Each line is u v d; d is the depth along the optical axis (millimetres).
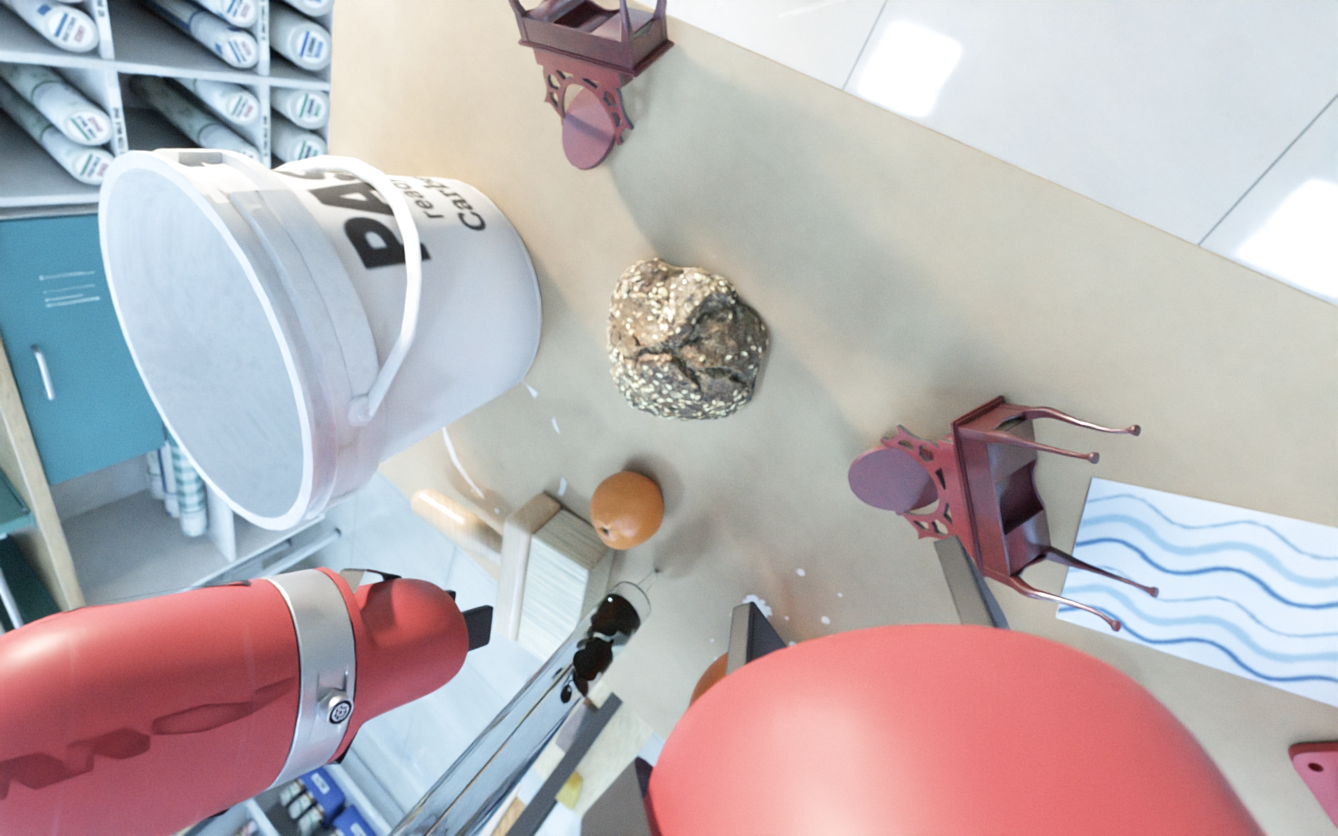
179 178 272
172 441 1720
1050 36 841
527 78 386
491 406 513
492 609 293
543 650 506
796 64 1035
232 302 426
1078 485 284
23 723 151
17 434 1361
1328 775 261
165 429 1694
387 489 2325
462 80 416
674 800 68
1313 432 234
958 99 923
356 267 310
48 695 156
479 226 400
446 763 2858
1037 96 870
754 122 315
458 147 439
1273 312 229
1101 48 816
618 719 1577
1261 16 729
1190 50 771
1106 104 831
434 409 372
